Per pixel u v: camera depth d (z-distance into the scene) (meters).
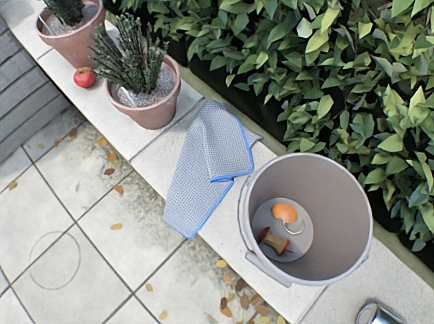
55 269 0.976
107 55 0.422
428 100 0.427
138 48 0.466
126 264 0.995
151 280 0.973
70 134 1.212
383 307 0.459
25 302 0.917
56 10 0.518
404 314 0.451
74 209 1.076
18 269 0.967
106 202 1.091
